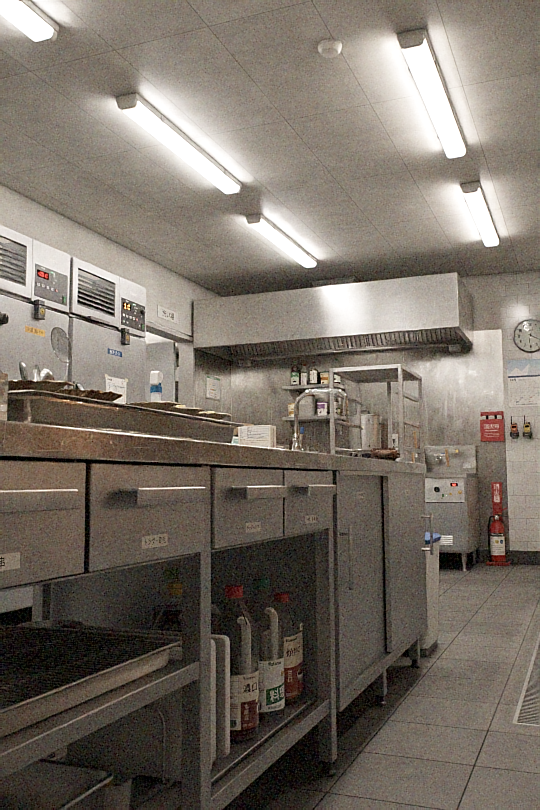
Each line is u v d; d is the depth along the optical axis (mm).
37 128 4139
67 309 4103
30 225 5157
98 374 4334
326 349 7561
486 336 7087
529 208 5414
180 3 3072
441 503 6384
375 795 1810
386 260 6657
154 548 1167
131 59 3474
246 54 3441
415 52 3322
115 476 1079
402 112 3993
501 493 6884
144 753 1417
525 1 3077
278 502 1645
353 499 2271
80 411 1023
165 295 6808
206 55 3446
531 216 5578
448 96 3797
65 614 2332
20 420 946
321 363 7661
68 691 1021
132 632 1595
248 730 1625
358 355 7526
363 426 7023
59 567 956
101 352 4370
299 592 2064
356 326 6618
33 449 909
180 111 3963
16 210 5034
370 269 6935
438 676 2911
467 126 4156
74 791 1179
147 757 1414
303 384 7608
